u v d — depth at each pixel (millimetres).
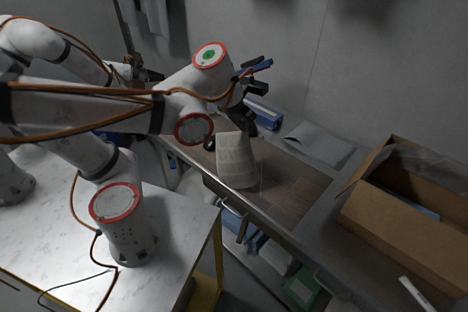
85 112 391
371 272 701
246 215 970
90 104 392
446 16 728
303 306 1143
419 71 842
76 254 718
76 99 383
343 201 871
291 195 889
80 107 386
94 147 611
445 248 577
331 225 805
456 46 747
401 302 647
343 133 1168
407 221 613
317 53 1055
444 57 778
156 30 1539
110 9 1918
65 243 742
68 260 706
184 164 2098
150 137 2013
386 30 846
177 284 658
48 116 373
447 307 638
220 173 889
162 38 1789
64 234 762
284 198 880
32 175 909
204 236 753
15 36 796
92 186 894
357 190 673
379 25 853
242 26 1252
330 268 721
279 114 1144
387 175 878
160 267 689
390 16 819
